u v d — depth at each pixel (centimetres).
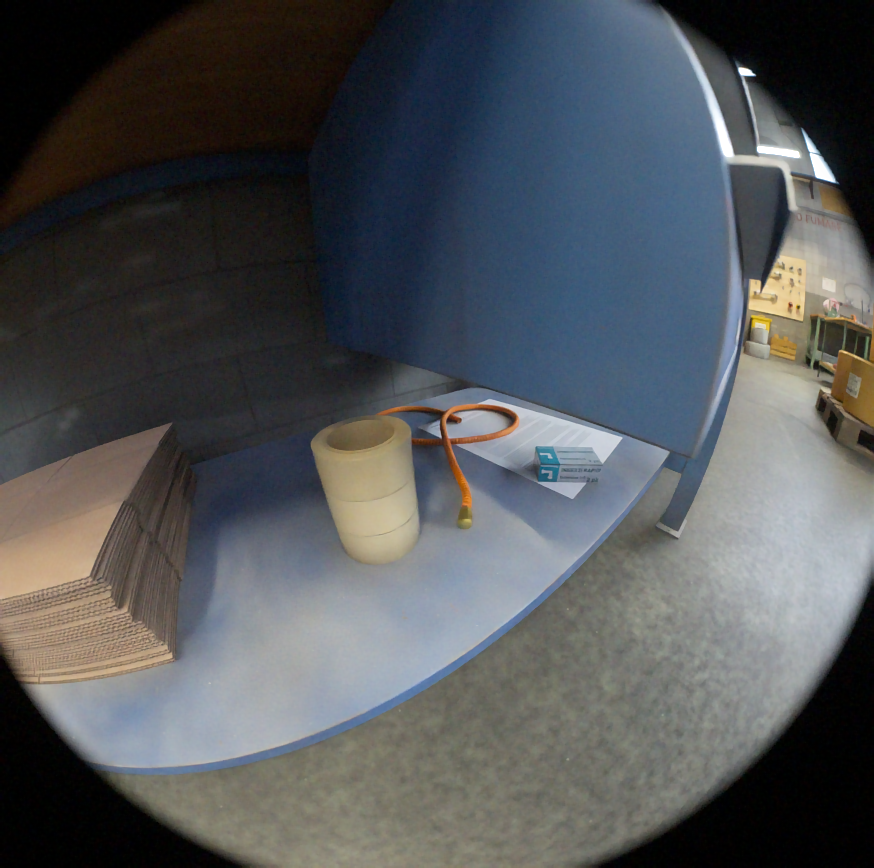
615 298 9.9
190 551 31.7
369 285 31.1
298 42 15.4
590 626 34.5
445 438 54.8
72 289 31.8
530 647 33.6
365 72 18.0
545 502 38.5
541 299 13.2
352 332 41.1
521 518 36.1
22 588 7.6
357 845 9.7
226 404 59.8
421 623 23.8
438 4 7.9
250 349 59.2
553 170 9.8
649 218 7.5
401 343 28.0
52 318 30.4
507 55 7.9
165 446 38.2
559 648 32.5
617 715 21.2
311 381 69.6
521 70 8.0
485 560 30.4
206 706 14.2
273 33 12.6
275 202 50.7
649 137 5.9
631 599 36.8
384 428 33.1
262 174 43.7
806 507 36.8
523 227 12.5
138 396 47.6
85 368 38.6
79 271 31.6
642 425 10.4
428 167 16.6
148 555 22.5
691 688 19.9
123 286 39.1
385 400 82.9
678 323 8.0
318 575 29.5
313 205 44.2
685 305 7.6
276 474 50.7
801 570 24.5
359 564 31.0
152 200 36.0
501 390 17.6
